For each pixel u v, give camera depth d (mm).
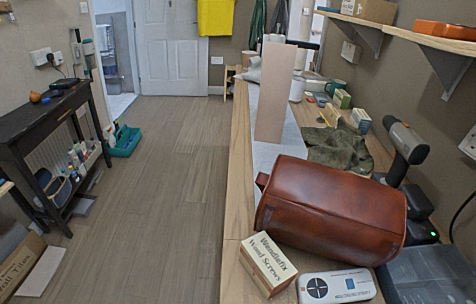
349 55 1011
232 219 506
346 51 1040
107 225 1370
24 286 948
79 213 1365
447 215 470
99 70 1868
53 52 1251
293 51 570
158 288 1082
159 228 1407
